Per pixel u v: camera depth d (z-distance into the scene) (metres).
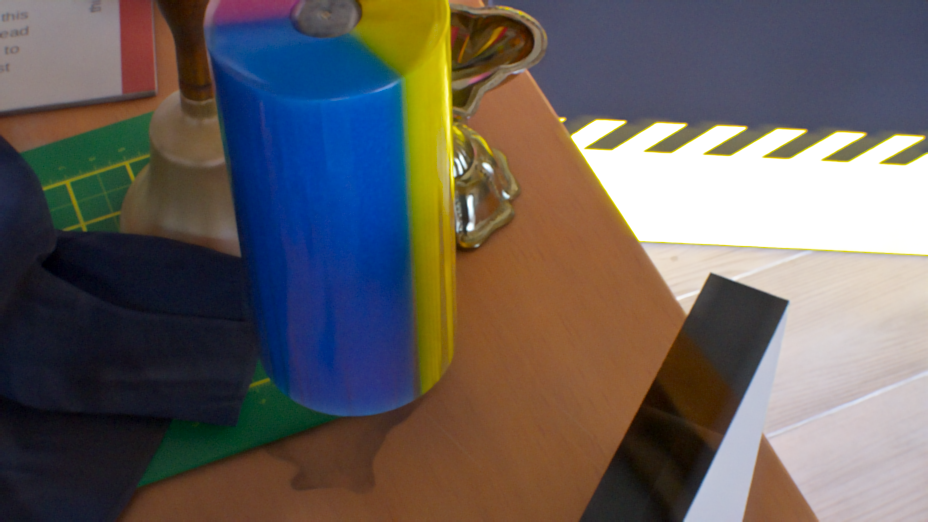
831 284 1.866
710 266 1.885
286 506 0.595
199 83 0.614
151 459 0.604
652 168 1.813
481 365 0.633
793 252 1.896
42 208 0.666
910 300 1.849
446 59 0.488
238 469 0.605
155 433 0.611
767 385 0.506
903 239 1.867
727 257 1.893
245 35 0.481
